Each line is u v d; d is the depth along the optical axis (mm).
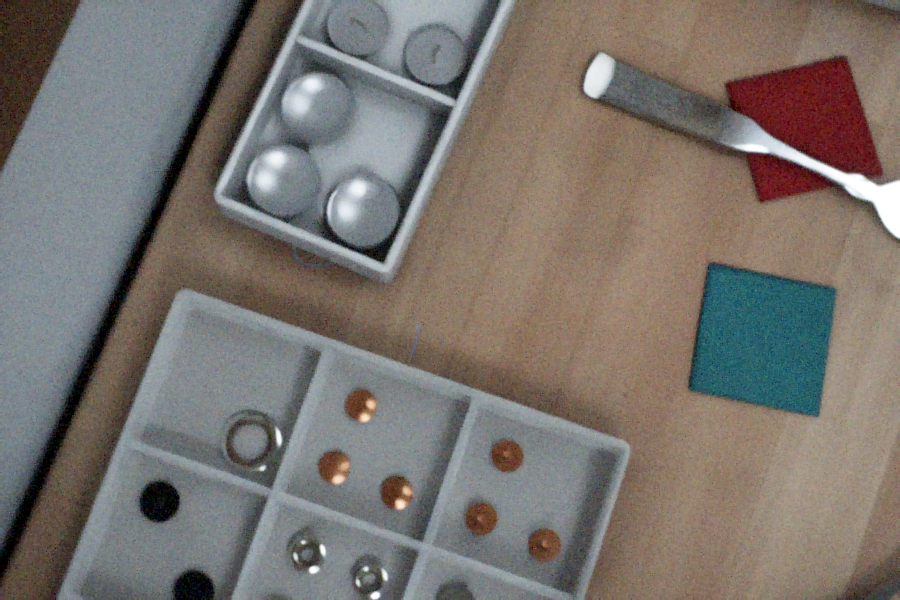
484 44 621
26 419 593
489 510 599
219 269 623
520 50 644
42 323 571
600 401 615
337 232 616
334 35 639
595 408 614
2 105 426
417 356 617
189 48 622
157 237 625
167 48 595
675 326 621
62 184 539
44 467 637
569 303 623
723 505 607
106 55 535
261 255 625
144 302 620
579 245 628
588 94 638
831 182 633
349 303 621
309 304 621
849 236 630
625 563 602
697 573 601
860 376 618
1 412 563
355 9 642
